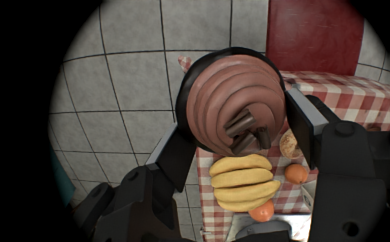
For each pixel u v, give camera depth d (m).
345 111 0.349
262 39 0.912
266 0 0.801
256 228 0.551
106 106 1.078
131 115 1.129
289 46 0.533
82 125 1.145
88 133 1.187
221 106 0.066
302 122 0.057
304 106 0.061
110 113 1.109
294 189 0.489
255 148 0.074
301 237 0.698
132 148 1.286
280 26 0.499
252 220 0.554
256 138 0.069
